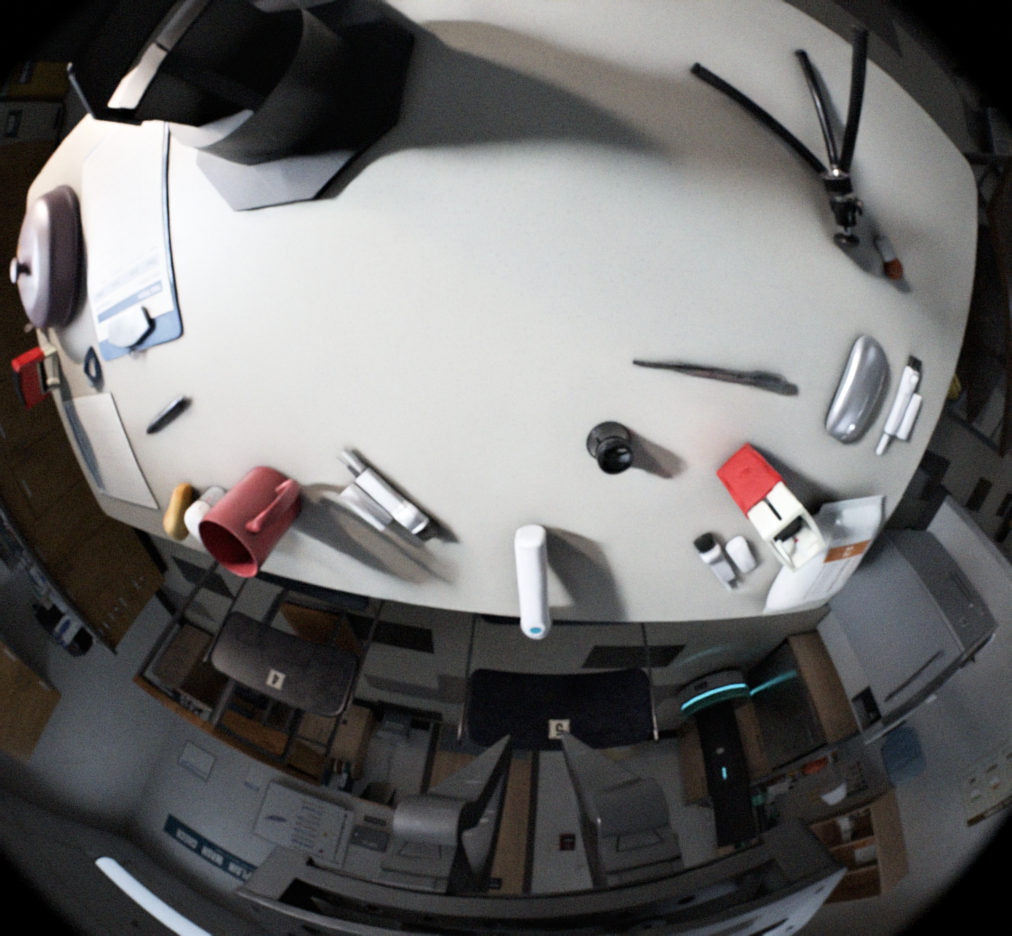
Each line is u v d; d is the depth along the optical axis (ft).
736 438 0.894
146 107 0.173
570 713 2.477
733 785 4.119
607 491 1.042
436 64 0.445
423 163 0.605
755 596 1.277
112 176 0.467
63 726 2.540
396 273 0.760
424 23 0.363
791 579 1.065
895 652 2.303
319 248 0.726
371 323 0.834
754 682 6.100
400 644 6.389
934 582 2.100
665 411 0.883
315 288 0.786
